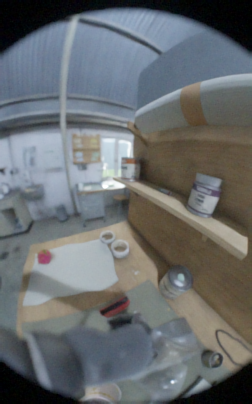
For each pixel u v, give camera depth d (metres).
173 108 0.158
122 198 1.954
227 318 0.138
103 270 0.404
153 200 0.288
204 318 0.185
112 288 0.332
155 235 0.507
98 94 0.988
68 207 2.187
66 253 0.458
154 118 0.221
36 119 0.874
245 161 0.127
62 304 0.237
